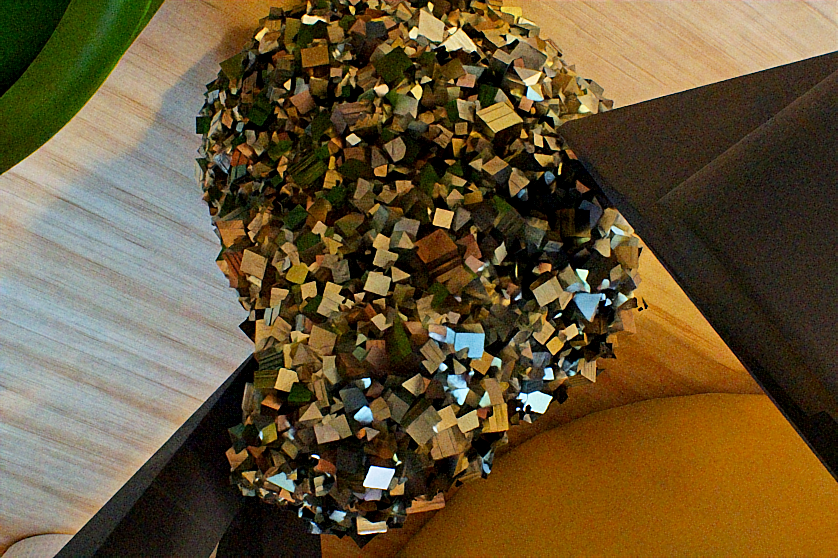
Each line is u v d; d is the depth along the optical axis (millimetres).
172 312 187
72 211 171
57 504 226
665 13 147
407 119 98
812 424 62
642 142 65
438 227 89
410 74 101
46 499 225
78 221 173
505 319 86
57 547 228
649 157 60
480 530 194
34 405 204
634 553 157
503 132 96
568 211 92
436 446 81
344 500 79
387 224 88
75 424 208
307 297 90
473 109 98
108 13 79
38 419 207
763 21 148
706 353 195
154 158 164
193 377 199
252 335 106
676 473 173
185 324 189
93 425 208
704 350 194
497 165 92
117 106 158
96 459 216
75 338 191
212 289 183
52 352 194
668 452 179
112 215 172
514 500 191
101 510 89
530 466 197
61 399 203
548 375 97
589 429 196
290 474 82
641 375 199
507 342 87
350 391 78
